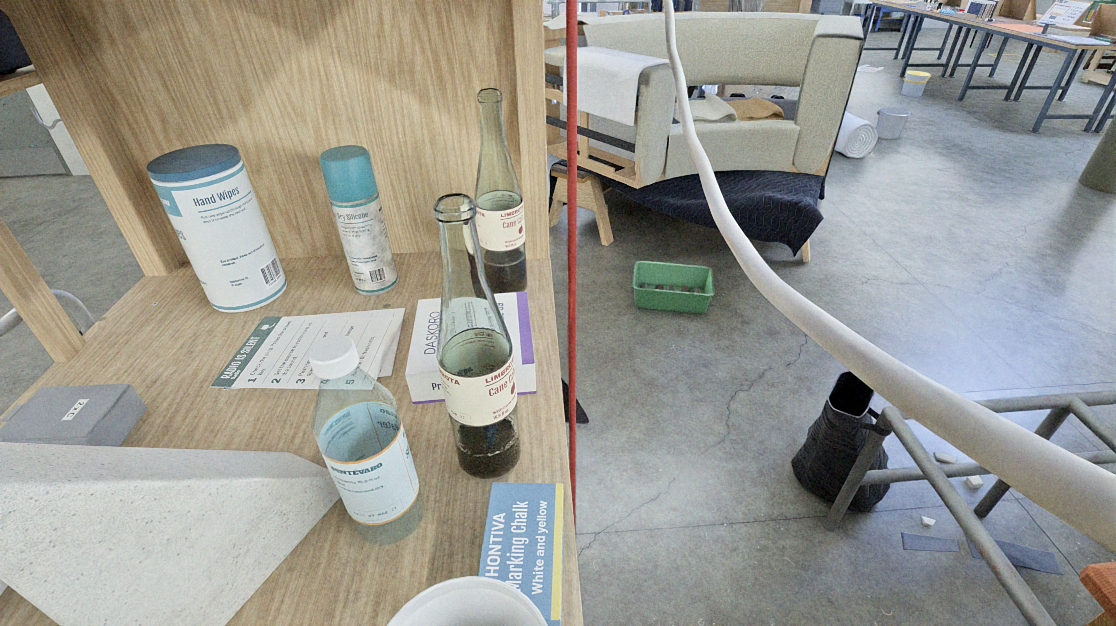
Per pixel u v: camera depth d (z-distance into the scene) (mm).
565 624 407
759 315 2800
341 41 685
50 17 625
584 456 2070
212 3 648
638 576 1682
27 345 2653
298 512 452
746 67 3366
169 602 353
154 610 344
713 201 248
